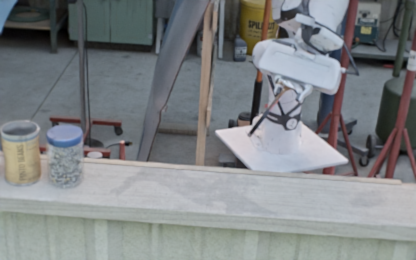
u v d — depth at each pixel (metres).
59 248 1.372
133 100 4.686
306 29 1.514
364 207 1.308
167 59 3.076
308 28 1.510
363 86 5.220
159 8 5.273
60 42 5.709
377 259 1.353
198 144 3.326
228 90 4.964
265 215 1.261
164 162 3.902
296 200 1.316
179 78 5.120
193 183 1.350
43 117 4.345
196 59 5.530
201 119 3.261
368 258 1.356
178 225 1.334
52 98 4.630
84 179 1.336
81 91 3.814
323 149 2.262
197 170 1.422
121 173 1.368
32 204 1.265
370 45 5.736
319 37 1.522
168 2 5.258
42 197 1.265
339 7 1.577
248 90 4.989
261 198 1.315
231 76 5.228
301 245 1.340
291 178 1.394
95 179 1.339
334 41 1.518
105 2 5.350
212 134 4.278
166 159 3.937
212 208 1.270
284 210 1.280
